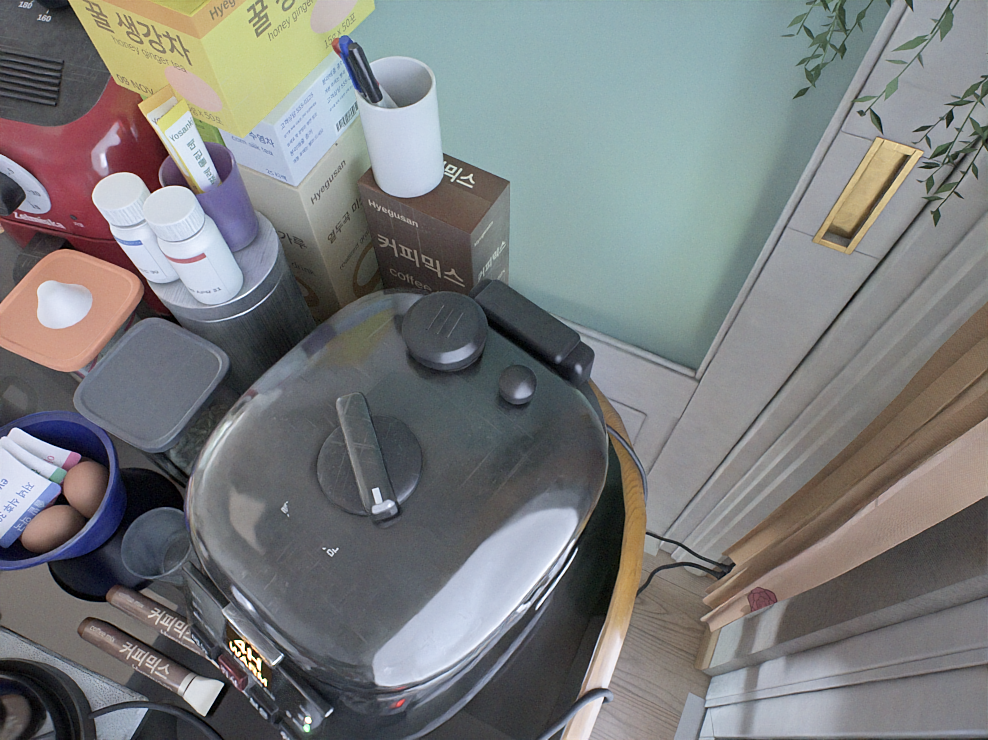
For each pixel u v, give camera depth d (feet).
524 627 1.989
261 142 1.801
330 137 1.953
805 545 2.200
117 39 1.611
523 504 1.511
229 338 2.002
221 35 1.492
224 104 1.605
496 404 1.613
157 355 1.901
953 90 1.501
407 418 1.588
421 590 1.416
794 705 2.862
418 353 1.613
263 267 1.915
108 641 2.072
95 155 1.937
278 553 1.450
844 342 2.185
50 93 1.949
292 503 1.494
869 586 2.393
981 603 1.841
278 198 1.980
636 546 2.299
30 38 2.006
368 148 1.871
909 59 1.490
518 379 1.567
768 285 2.249
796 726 2.753
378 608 1.400
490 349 1.707
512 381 1.566
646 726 4.110
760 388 2.737
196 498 1.540
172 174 2.140
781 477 2.976
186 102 1.684
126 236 1.718
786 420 2.691
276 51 1.660
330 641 1.390
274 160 1.843
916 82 1.523
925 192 1.729
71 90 1.947
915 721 1.959
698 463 3.514
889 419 1.906
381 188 1.973
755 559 2.636
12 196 1.975
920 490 1.559
